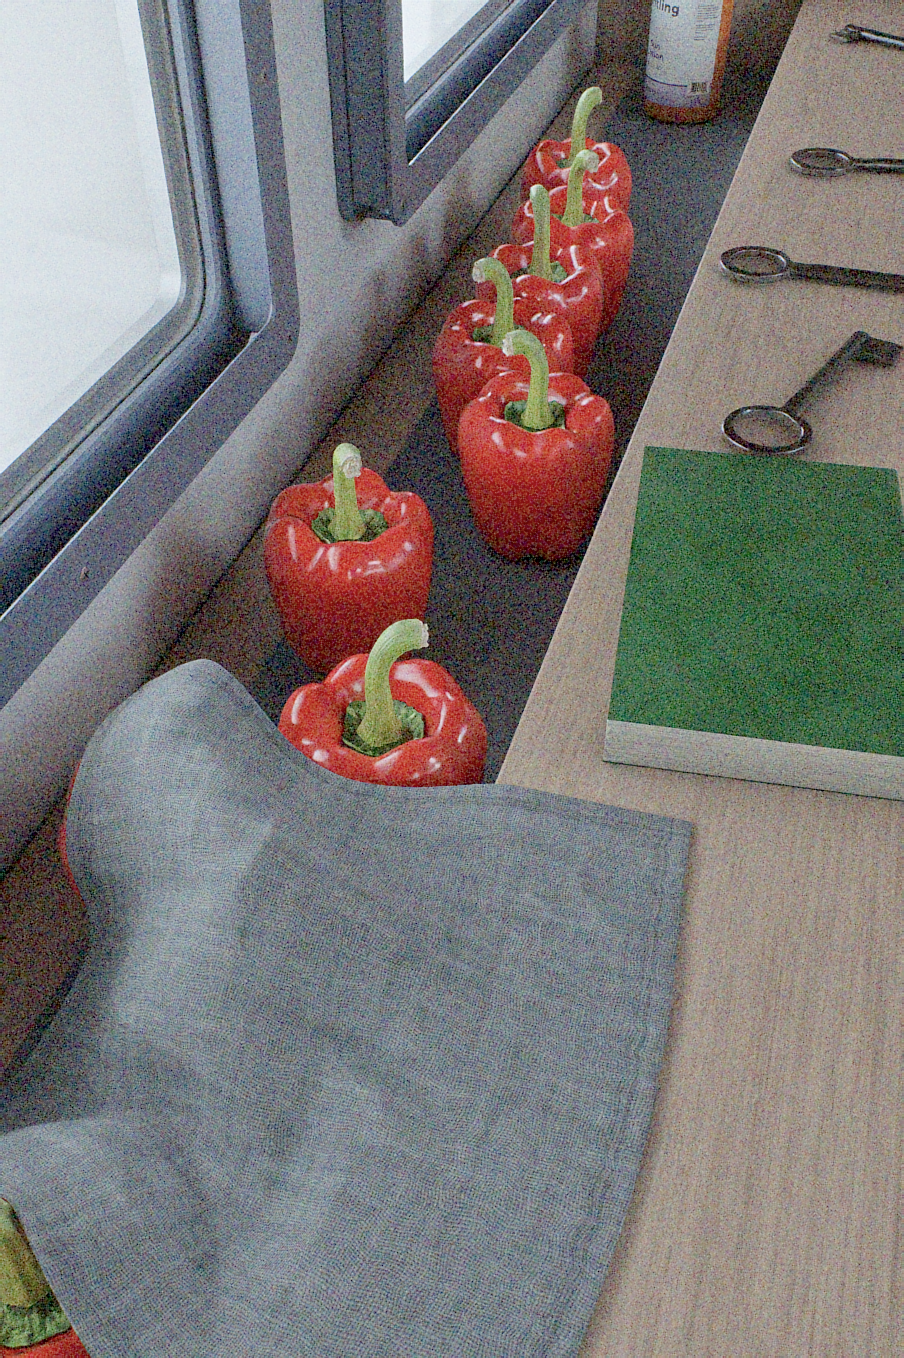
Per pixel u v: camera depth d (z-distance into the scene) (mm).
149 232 591
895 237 773
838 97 957
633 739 438
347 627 570
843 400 632
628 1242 324
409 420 799
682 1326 309
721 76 1161
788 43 1054
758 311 703
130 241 597
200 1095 367
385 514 590
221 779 400
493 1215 327
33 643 458
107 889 429
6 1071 462
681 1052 363
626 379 832
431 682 489
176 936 382
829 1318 310
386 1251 320
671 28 1123
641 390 822
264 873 370
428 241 916
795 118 925
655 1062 359
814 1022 371
